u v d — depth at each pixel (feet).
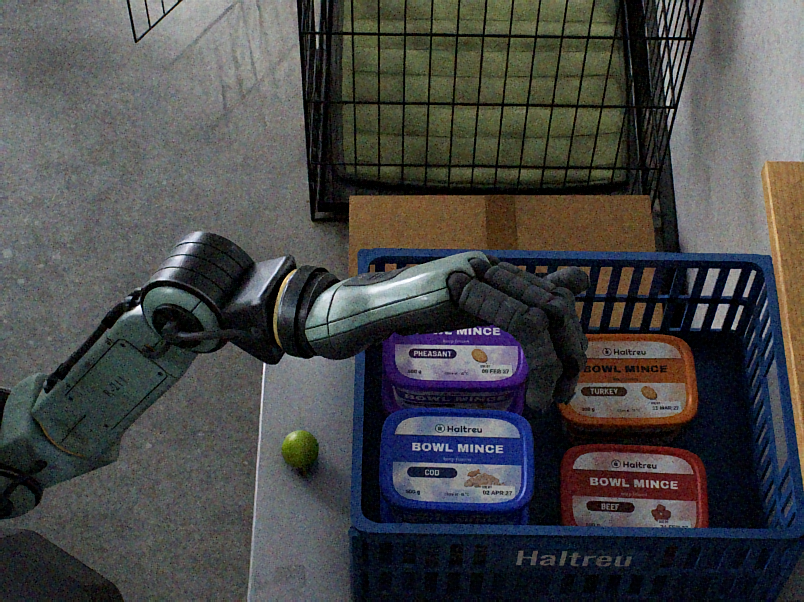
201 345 3.771
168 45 10.068
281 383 5.471
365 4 10.120
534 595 4.967
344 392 5.455
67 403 4.194
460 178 9.408
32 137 9.667
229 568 8.195
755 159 7.035
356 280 3.636
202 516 8.348
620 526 4.940
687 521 4.951
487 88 9.765
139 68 9.965
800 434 4.220
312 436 5.253
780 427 5.402
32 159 9.578
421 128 9.595
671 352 5.275
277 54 10.039
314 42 9.220
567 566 4.763
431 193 9.412
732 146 7.527
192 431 8.614
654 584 5.078
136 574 8.172
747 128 7.207
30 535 7.530
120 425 4.172
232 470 8.492
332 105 9.758
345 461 5.316
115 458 4.385
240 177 9.524
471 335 5.040
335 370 5.501
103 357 3.997
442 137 9.569
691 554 5.134
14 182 9.486
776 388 5.483
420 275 3.504
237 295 3.710
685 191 8.746
